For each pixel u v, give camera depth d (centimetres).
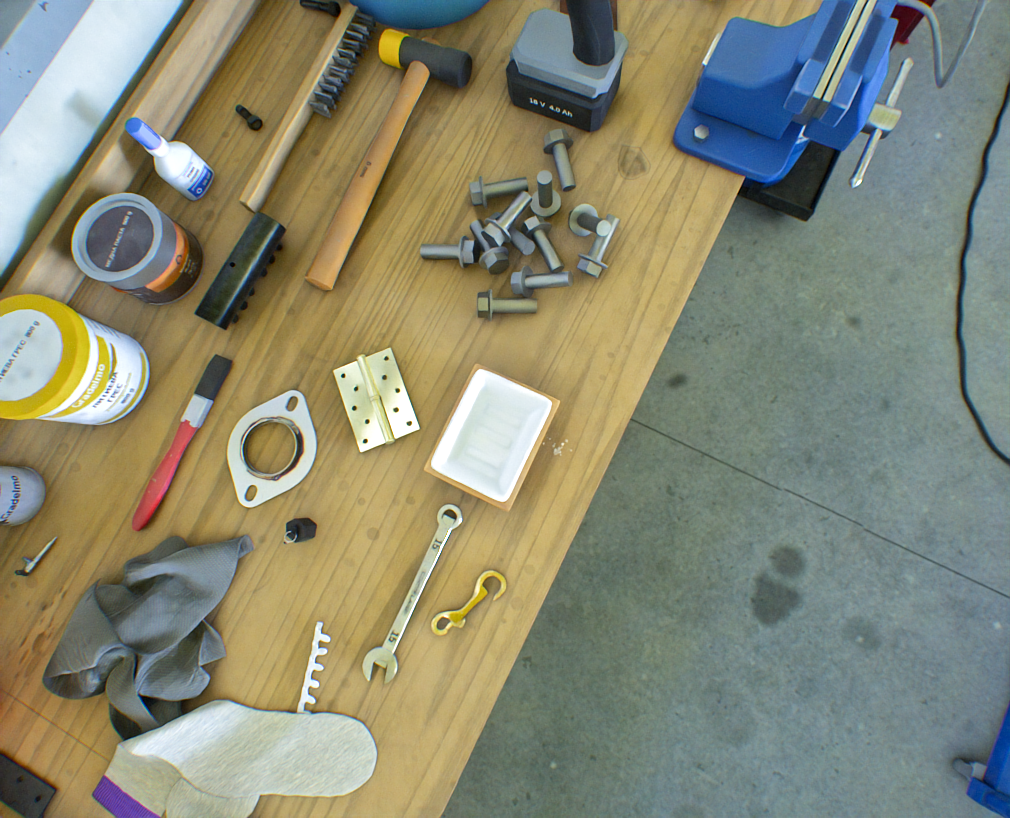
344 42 70.2
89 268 59.8
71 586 61.5
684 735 131.4
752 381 145.3
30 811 56.7
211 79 72.3
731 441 142.9
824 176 143.3
